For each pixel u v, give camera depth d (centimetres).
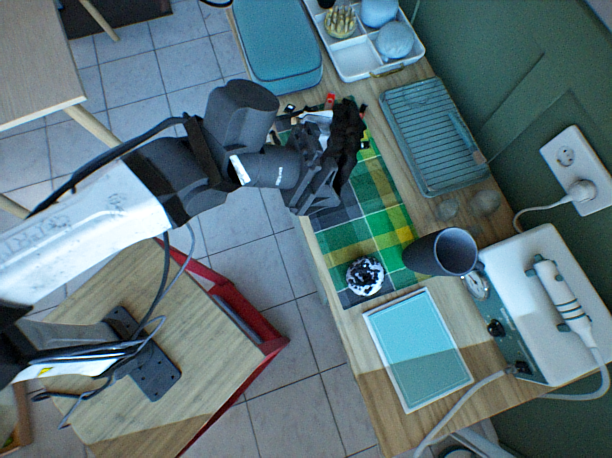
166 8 188.6
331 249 69.9
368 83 83.1
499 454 69.8
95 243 28.1
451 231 56.8
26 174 163.5
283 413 131.7
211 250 151.9
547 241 58.4
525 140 67.8
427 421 60.2
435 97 81.5
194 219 156.5
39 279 26.4
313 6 90.5
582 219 61.1
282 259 150.9
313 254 69.7
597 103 51.0
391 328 63.7
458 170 71.6
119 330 51.5
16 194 160.2
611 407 68.6
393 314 64.5
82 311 66.1
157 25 192.9
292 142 42.5
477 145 73.6
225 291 131.5
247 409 132.2
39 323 37.2
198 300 66.8
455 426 60.0
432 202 73.3
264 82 75.5
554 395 85.1
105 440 59.3
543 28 55.5
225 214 157.3
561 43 53.4
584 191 54.7
